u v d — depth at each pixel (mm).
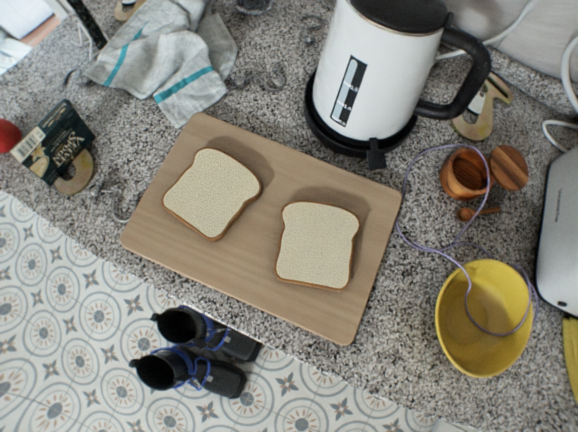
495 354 397
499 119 539
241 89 533
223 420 1180
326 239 437
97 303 1282
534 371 419
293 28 575
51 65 545
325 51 413
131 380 1203
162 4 539
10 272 1291
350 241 437
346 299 428
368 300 444
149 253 436
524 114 548
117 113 514
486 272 419
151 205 455
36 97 523
